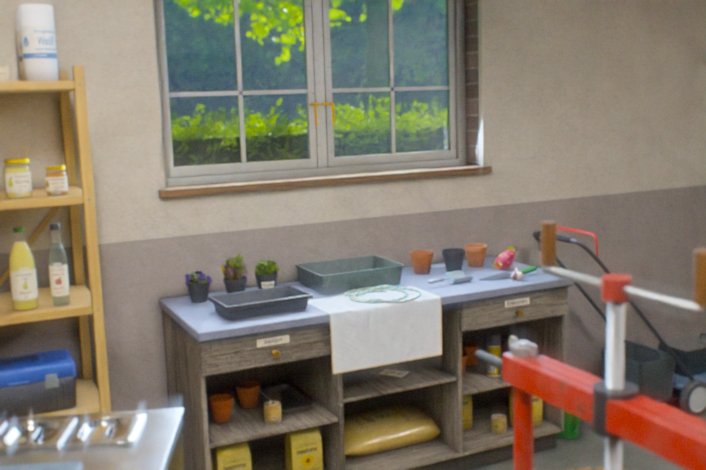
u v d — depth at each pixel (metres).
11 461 1.868
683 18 4.735
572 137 4.500
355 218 3.998
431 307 3.497
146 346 3.636
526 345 1.758
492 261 4.035
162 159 3.566
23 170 2.963
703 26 4.808
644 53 4.644
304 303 3.366
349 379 3.650
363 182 3.993
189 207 3.643
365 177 3.955
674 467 3.780
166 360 3.656
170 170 3.758
